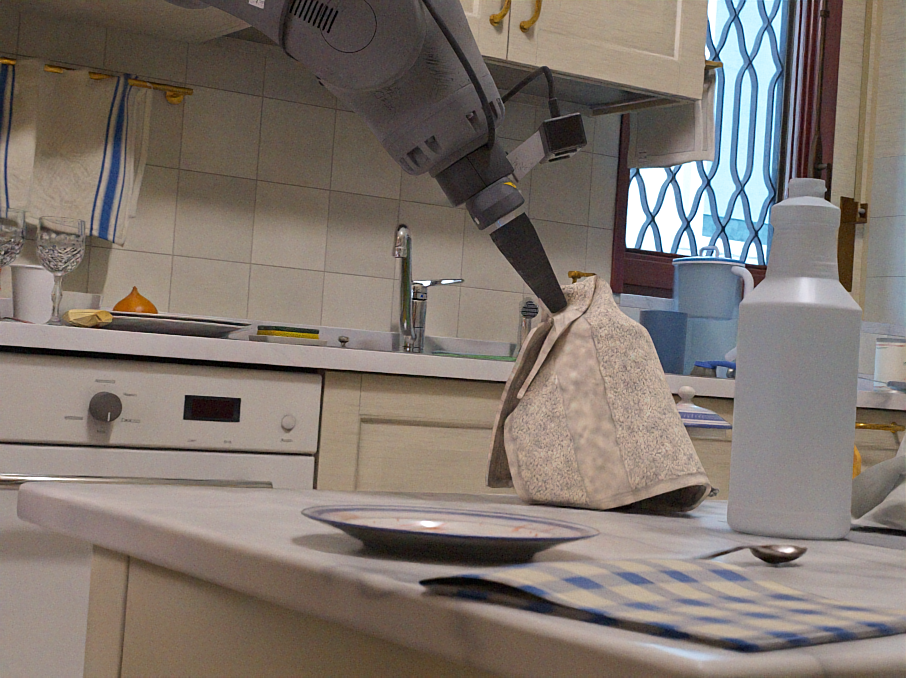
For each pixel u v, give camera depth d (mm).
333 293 3021
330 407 2357
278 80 2953
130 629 1088
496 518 960
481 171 1288
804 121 4021
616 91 3125
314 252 2998
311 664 880
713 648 600
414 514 959
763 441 1134
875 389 3248
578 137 1255
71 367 2141
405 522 944
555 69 2878
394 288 3092
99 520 1028
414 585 727
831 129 4068
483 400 2502
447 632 692
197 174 2869
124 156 2705
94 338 2141
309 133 2989
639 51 2985
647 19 2991
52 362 2127
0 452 2095
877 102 4126
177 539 928
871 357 3799
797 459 1124
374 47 1224
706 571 760
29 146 2607
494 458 1349
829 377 1127
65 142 2681
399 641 726
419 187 3119
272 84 2946
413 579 747
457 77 1268
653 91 3014
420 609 711
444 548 837
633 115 3293
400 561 817
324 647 869
